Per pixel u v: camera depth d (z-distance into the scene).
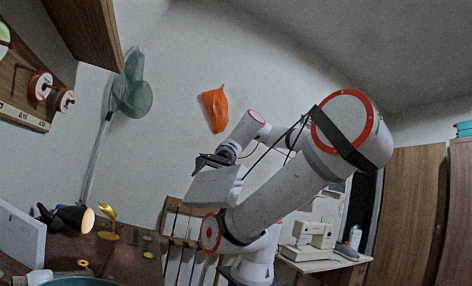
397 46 1.401
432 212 1.482
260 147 1.492
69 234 0.410
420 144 1.987
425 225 1.506
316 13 1.434
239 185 0.403
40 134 0.381
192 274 1.050
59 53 0.359
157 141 1.189
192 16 1.401
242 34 1.575
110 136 1.068
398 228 1.815
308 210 1.618
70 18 0.272
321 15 1.437
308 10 1.430
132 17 0.750
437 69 1.376
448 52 1.119
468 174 1.045
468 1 0.620
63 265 0.271
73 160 0.650
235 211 0.453
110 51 0.389
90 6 0.243
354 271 1.159
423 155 1.795
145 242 0.591
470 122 1.140
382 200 2.172
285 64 1.728
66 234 0.401
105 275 0.321
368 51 1.629
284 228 1.492
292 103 1.690
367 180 4.017
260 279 0.489
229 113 1.423
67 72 0.433
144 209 1.096
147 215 1.098
